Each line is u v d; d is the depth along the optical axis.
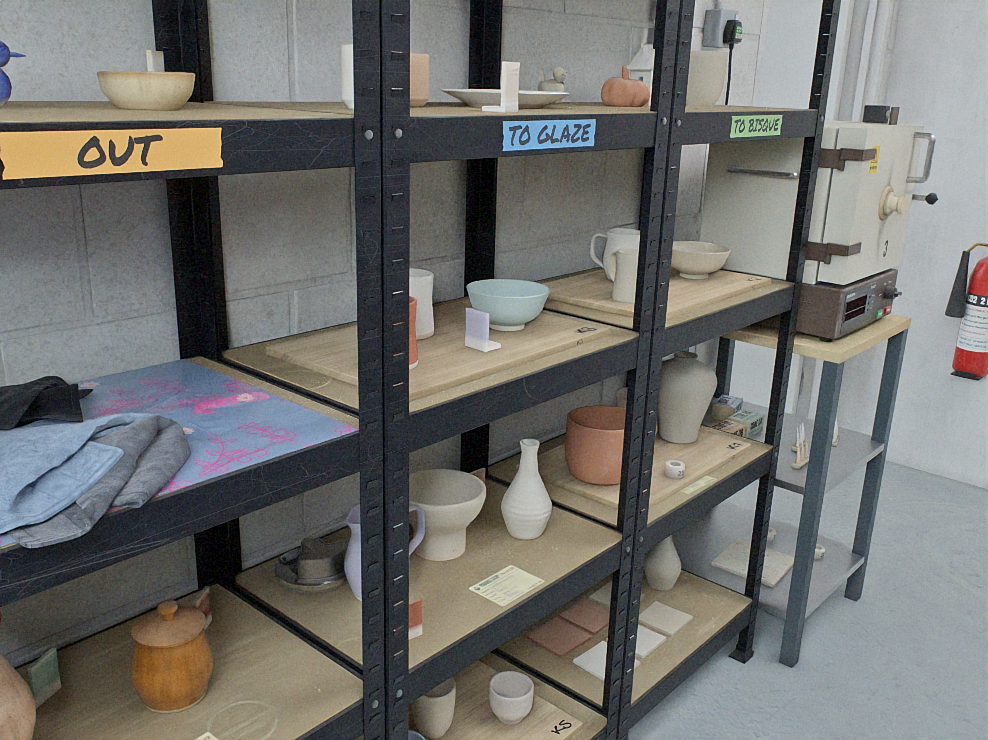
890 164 2.022
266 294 1.438
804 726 2.014
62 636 1.310
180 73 0.951
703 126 1.511
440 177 1.661
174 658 1.136
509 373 1.310
